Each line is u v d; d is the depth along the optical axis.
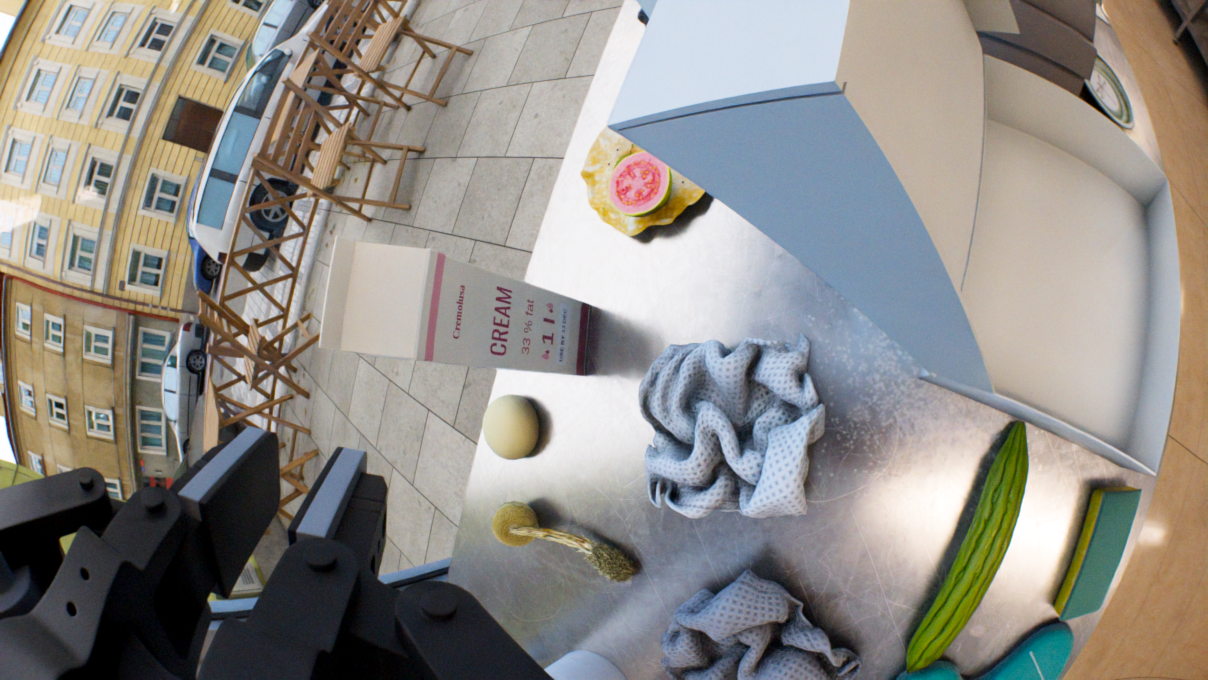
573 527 0.390
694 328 0.356
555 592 0.390
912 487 0.250
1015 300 0.222
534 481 0.420
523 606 0.408
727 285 0.345
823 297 0.304
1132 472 0.131
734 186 0.067
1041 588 0.170
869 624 0.245
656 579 0.340
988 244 0.236
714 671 0.274
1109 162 0.149
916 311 0.091
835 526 0.275
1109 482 0.150
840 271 0.089
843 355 0.291
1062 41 0.127
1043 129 0.195
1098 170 0.170
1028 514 0.195
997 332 0.228
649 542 0.348
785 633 0.251
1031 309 0.214
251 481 0.068
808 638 0.234
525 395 0.440
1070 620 0.134
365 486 0.080
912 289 0.077
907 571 0.239
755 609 0.246
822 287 0.305
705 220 0.363
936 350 0.123
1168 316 0.094
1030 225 0.216
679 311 0.365
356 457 0.083
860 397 0.280
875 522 0.260
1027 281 0.217
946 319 0.084
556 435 0.413
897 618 0.234
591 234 0.424
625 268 0.398
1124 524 0.111
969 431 0.234
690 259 0.365
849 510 0.271
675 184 0.379
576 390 0.408
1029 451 0.205
